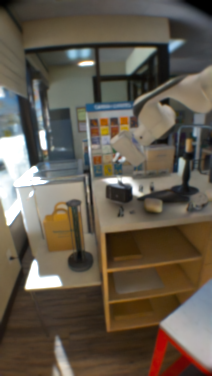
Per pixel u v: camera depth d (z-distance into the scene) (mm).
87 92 4630
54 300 1482
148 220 799
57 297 1510
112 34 2341
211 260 941
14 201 3025
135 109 665
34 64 3024
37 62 3205
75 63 4354
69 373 963
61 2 1858
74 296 1512
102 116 2718
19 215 2143
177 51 3747
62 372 969
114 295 1045
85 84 4556
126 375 935
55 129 2874
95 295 1509
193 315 536
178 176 1368
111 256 1012
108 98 4722
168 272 1173
